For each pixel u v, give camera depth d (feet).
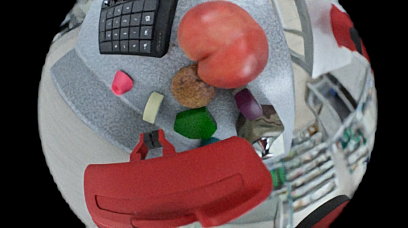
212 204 0.179
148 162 0.259
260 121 0.571
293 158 6.138
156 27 0.304
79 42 0.220
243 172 0.250
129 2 0.190
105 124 0.451
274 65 0.482
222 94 0.632
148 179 0.215
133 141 0.591
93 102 0.406
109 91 0.541
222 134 0.945
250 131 0.554
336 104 3.058
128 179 0.198
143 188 0.191
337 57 0.457
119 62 0.441
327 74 3.045
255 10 0.291
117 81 0.450
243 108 0.433
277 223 0.290
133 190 0.177
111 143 0.472
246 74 0.252
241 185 0.225
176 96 0.539
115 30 0.260
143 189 0.188
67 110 0.225
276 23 0.317
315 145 5.263
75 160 0.190
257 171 0.235
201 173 0.250
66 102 0.210
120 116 0.573
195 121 0.699
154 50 0.375
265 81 0.559
